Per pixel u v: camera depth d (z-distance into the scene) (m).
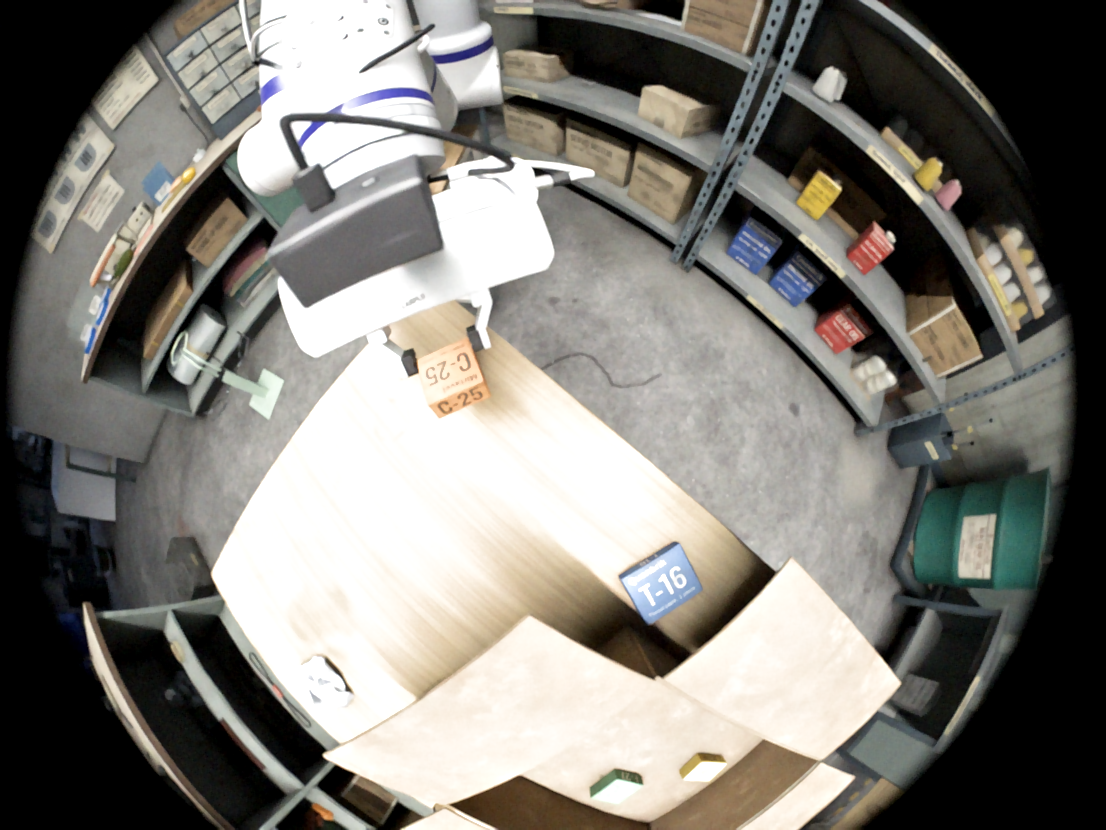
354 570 0.293
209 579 0.900
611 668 0.156
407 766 0.120
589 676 0.152
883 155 0.321
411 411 0.340
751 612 0.159
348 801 0.403
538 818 0.142
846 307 0.837
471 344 0.244
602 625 0.274
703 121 0.790
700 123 0.793
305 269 0.095
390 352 0.226
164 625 0.454
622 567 0.290
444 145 0.690
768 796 0.098
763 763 0.155
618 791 0.178
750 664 0.151
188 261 0.885
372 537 0.304
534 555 0.297
